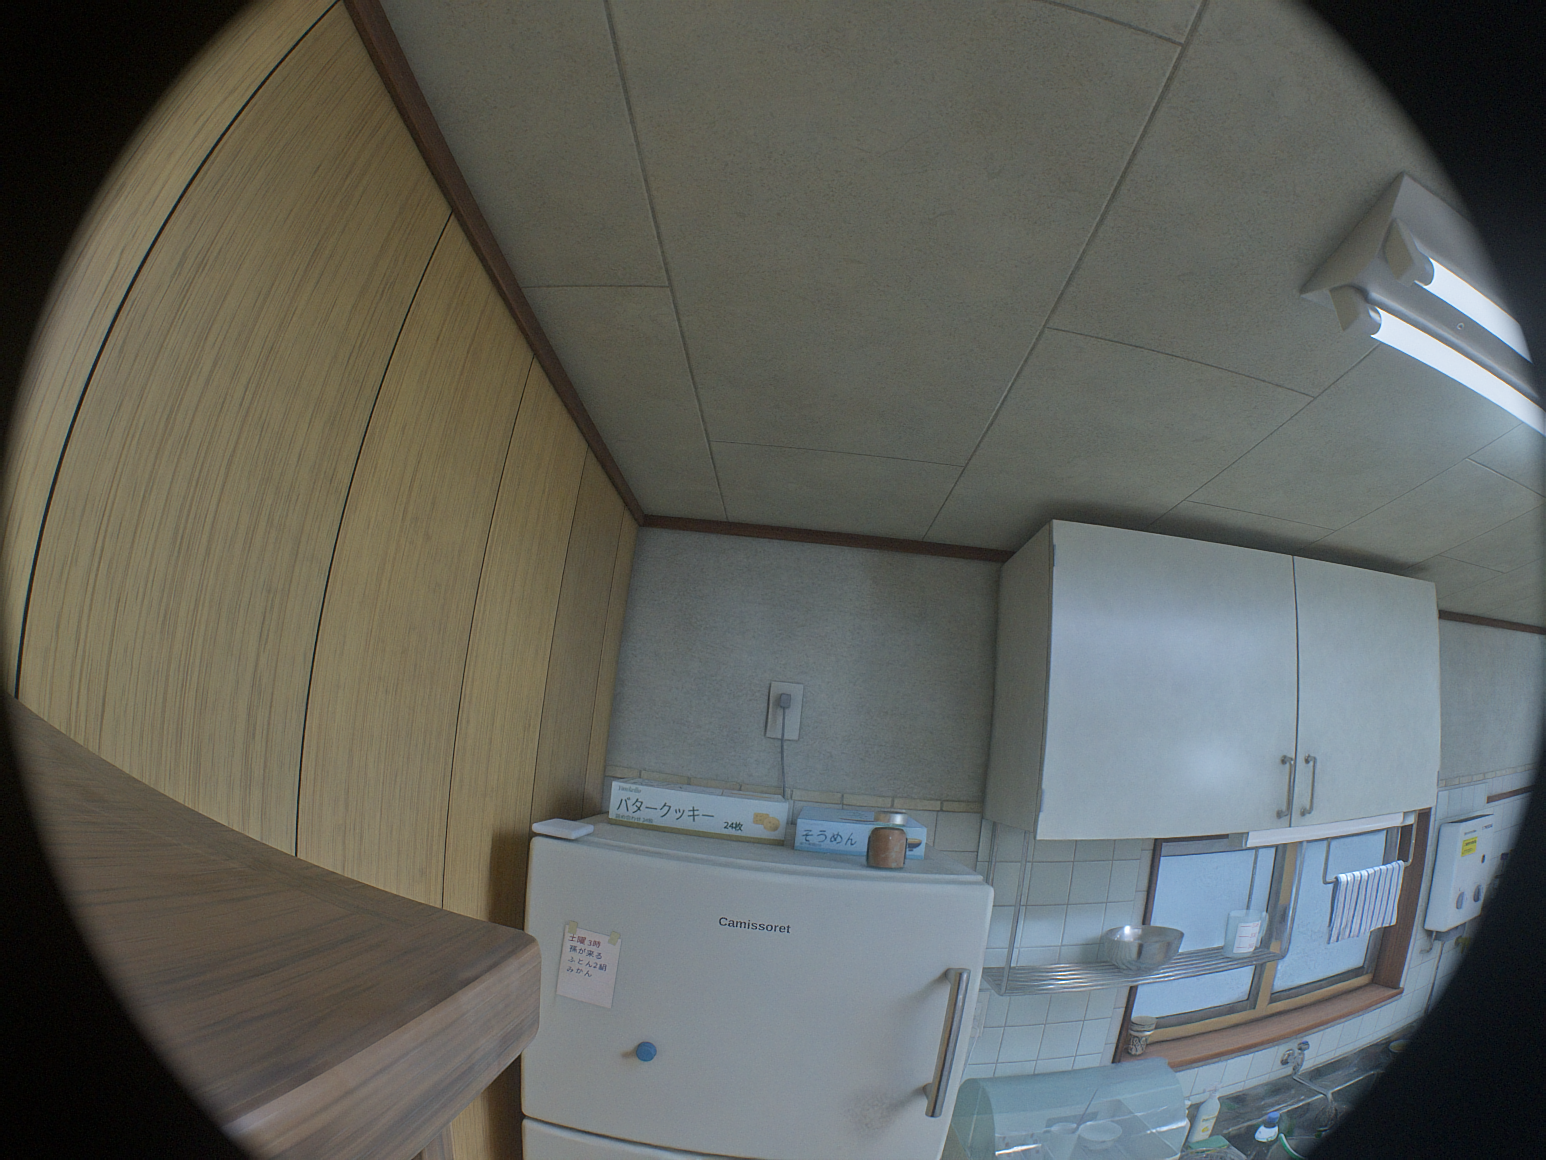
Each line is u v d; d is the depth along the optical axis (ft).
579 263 2.525
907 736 5.179
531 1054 2.627
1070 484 4.068
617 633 5.250
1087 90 1.428
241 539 1.339
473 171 1.971
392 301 1.845
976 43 1.367
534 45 1.450
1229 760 3.867
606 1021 2.682
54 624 0.731
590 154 1.926
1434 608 4.056
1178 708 3.965
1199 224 1.806
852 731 5.196
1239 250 1.853
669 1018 2.689
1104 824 3.810
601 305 2.816
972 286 2.440
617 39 1.454
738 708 5.250
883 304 2.644
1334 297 1.727
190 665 1.165
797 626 5.390
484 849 2.950
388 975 0.304
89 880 0.219
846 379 3.263
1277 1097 4.038
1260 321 2.180
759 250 2.398
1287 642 4.041
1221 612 4.106
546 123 1.775
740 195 2.110
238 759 1.333
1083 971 4.357
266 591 1.457
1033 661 4.363
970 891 2.820
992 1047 4.512
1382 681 3.936
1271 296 2.017
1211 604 4.121
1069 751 3.927
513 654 3.259
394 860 2.127
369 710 2.001
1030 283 2.353
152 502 1.009
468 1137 2.378
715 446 4.184
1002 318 2.604
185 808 0.468
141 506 0.975
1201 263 1.987
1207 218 1.766
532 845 2.892
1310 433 2.853
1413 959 4.283
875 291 2.567
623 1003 2.706
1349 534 3.945
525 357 2.980
